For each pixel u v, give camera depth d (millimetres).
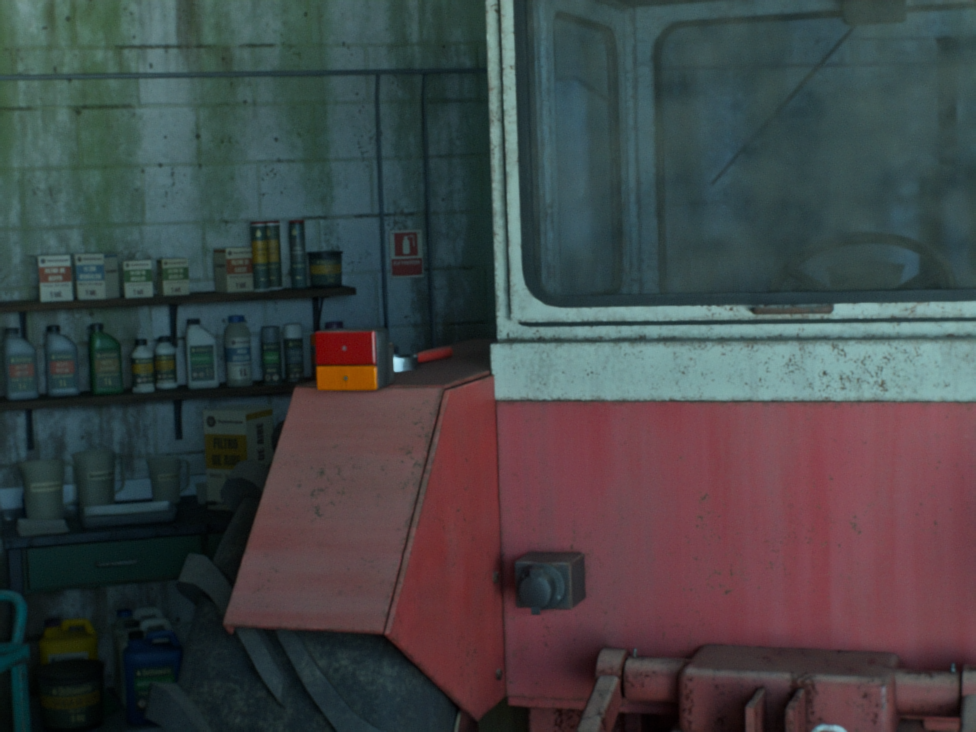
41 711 5721
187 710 2845
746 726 2719
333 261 6178
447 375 3038
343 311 6380
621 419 3033
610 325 3069
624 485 3043
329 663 2833
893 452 2897
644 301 3021
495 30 3083
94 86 6083
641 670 2943
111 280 5984
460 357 3373
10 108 6017
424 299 6456
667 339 3043
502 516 3116
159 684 2895
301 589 2705
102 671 5762
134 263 5964
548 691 3122
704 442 2992
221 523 5676
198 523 5668
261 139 6251
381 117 6360
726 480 2987
